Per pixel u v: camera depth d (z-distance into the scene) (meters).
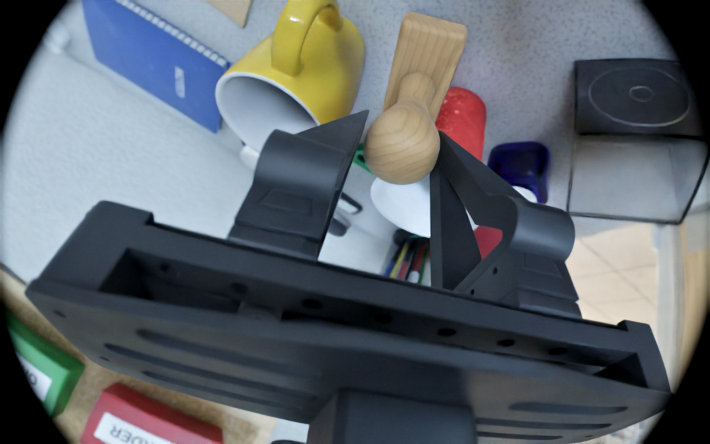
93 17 0.318
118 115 0.450
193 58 0.326
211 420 0.383
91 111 0.434
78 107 0.427
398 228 0.503
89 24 0.332
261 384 0.066
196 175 0.476
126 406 0.304
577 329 0.071
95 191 0.411
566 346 0.069
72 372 0.298
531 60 0.209
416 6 0.210
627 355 0.072
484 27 0.203
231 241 0.064
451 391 0.053
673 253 1.240
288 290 0.062
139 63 0.368
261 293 0.064
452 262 0.117
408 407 0.057
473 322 0.065
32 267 0.353
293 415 0.081
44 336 0.328
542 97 0.229
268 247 0.065
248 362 0.055
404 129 0.116
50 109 0.407
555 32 0.186
